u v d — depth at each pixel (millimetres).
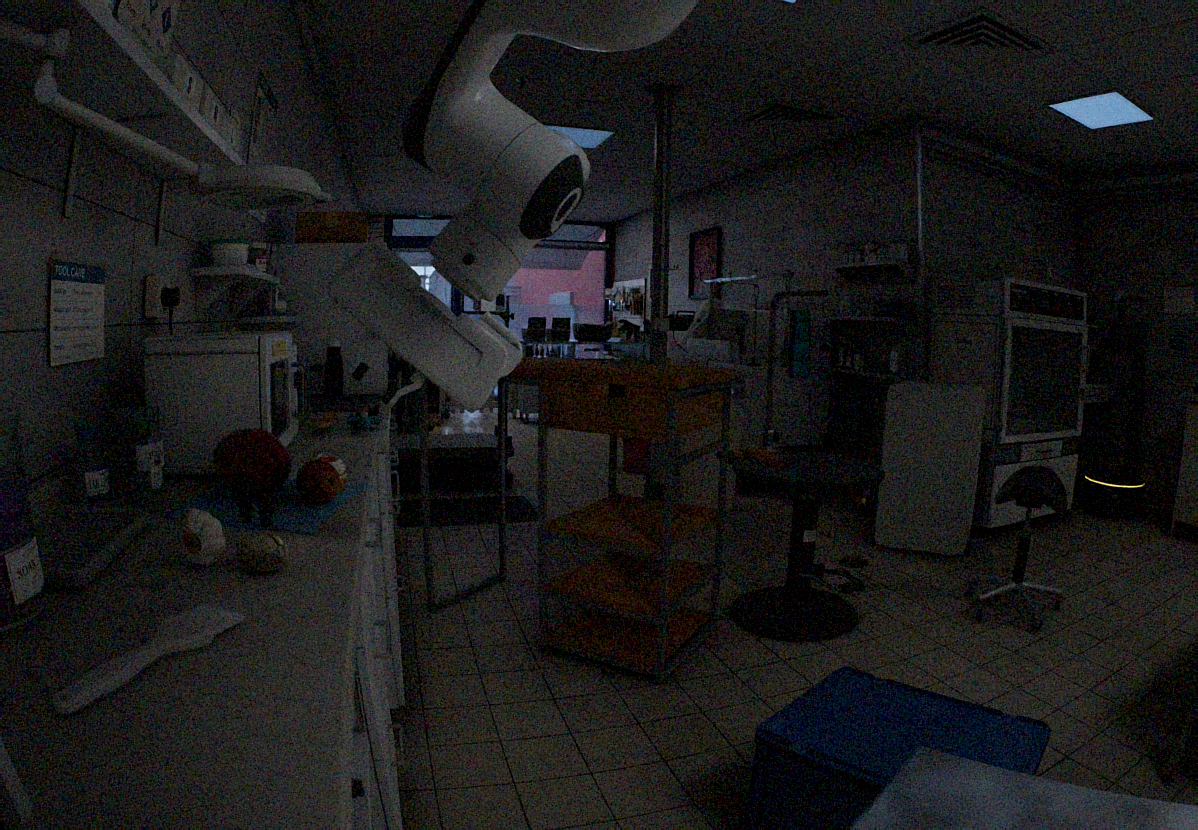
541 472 2232
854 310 4573
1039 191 4189
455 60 498
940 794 298
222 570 609
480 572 3033
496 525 3776
